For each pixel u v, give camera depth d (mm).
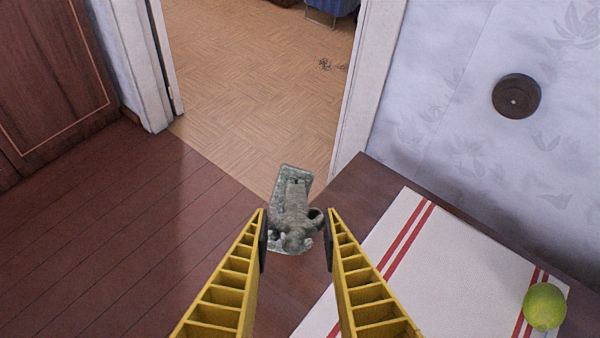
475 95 574
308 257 499
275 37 2289
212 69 2014
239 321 115
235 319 122
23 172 1404
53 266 1193
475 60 539
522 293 484
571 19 420
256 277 156
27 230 1271
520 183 615
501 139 590
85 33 1294
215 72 1997
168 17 2374
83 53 1330
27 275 1159
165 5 2488
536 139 549
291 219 185
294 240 170
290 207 201
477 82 559
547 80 486
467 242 534
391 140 753
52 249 1235
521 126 553
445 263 508
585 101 467
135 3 1220
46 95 1287
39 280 1154
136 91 1464
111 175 1478
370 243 521
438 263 507
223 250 1305
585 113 476
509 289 487
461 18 514
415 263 505
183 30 2272
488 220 712
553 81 481
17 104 1205
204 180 1504
